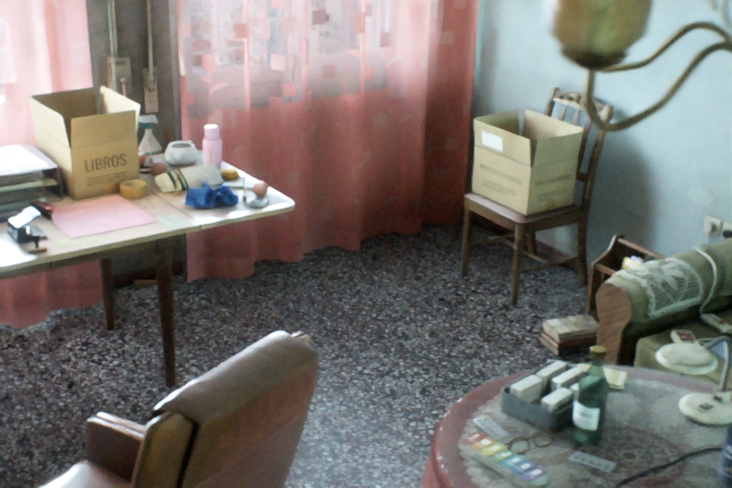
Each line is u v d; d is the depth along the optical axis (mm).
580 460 2657
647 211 4939
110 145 4176
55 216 3990
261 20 4900
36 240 3707
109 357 4526
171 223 3987
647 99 4791
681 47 4580
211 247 5157
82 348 4592
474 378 4427
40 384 4319
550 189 4893
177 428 2161
